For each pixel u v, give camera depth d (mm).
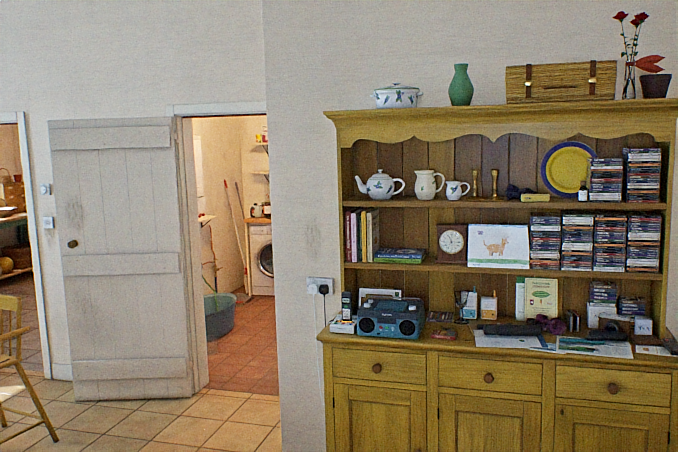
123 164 4125
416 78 3006
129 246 4210
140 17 4118
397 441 2799
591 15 2745
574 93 2551
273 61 3200
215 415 4105
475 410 2663
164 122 4086
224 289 7074
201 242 6544
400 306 2779
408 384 2732
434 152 2980
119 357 4329
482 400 2647
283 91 3210
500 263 2773
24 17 4377
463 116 2687
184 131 4228
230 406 4232
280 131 3248
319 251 3290
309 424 3468
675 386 2416
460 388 2669
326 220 3252
